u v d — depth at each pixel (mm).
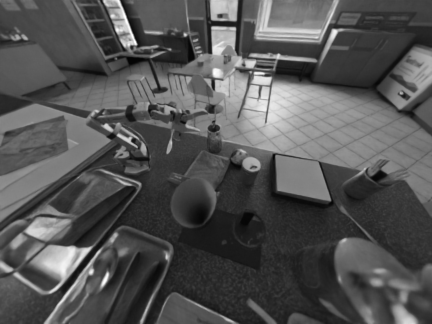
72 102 2684
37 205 436
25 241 367
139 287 285
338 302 207
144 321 266
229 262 341
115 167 539
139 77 2388
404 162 1674
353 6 2616
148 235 365
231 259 341
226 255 346
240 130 2095
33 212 422
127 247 360
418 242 370
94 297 298
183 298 287
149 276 300
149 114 374
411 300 181
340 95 2917
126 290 306
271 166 517
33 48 2425
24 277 303
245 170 427
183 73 1680
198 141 643
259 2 2947
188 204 303
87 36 3076
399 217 414
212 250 353
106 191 464
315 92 3015
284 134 2033
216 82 3393
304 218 412
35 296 300
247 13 3128
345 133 2052
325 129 2116
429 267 142
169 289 308
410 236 380
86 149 582
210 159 545
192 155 583
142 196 458
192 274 325
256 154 588
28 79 2452
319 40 3141
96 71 3666
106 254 332
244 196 458
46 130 663
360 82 3058
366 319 171
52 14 2881
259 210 427
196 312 274
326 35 3003
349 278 196
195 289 308
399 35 2417
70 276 305
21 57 2330
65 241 336
